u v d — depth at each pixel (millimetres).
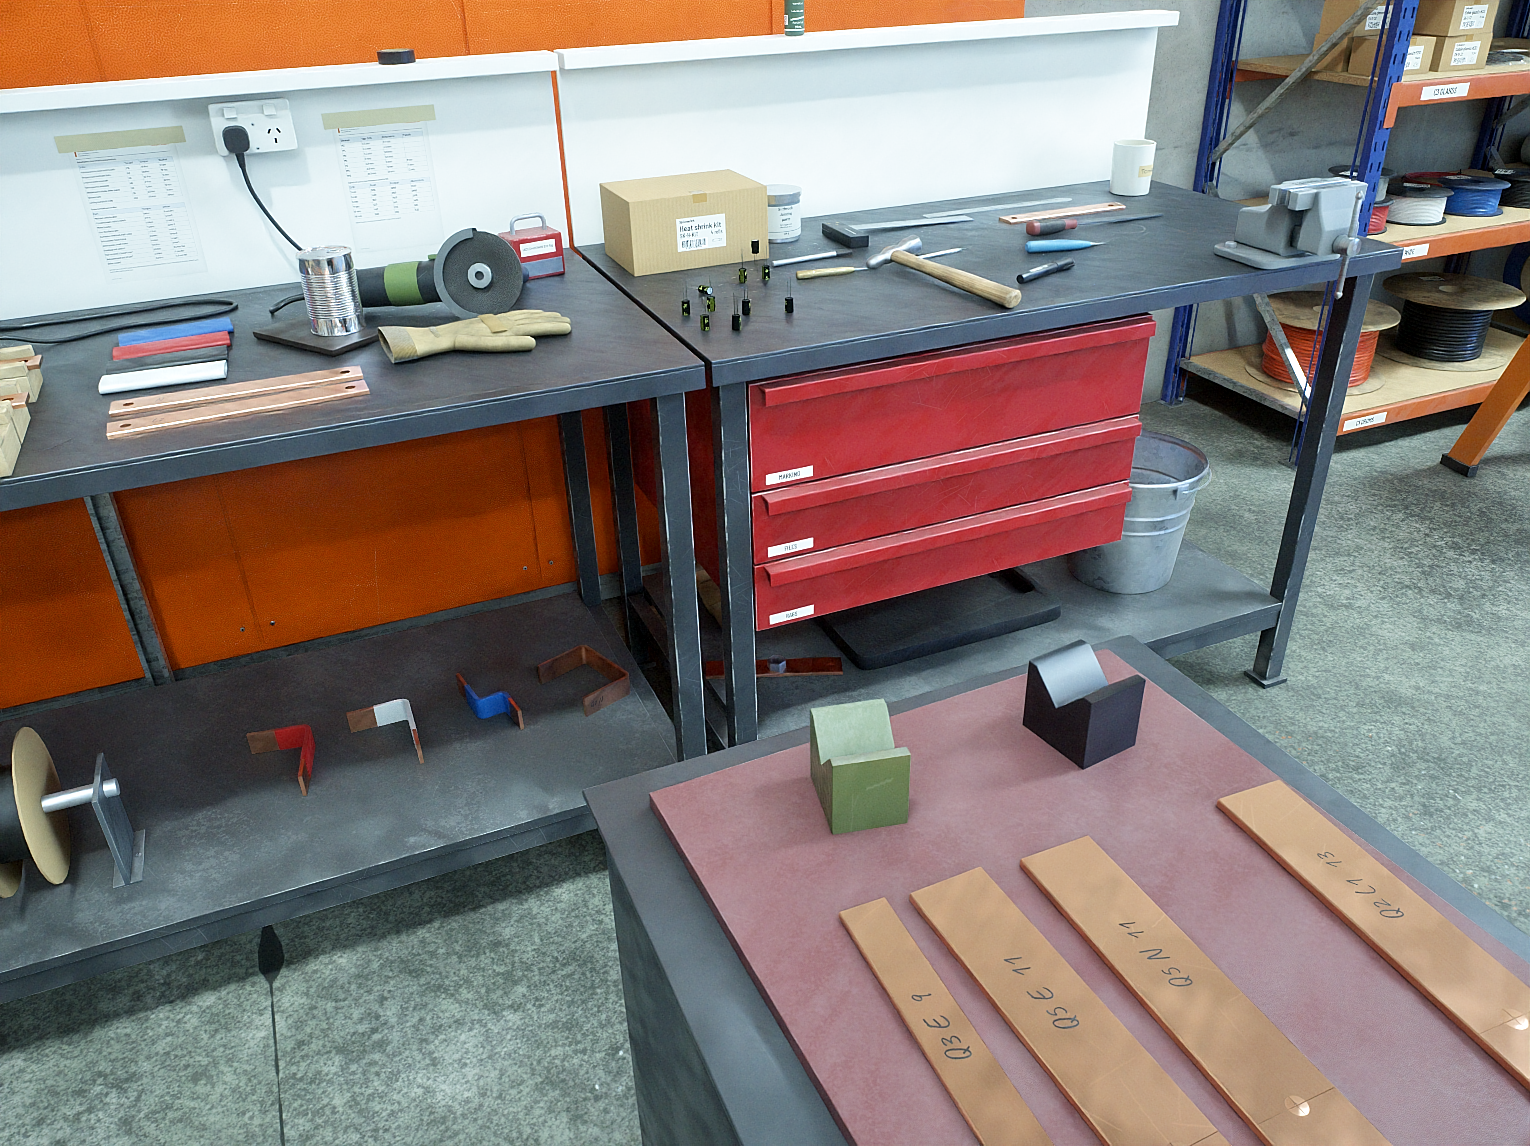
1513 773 2148
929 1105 566
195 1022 1734
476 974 1802
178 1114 1600
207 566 2346
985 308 1716
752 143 2139
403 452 2400
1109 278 1836
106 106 1724
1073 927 662
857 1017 612
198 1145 1558
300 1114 1596
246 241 1880
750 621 1802
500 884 1968
